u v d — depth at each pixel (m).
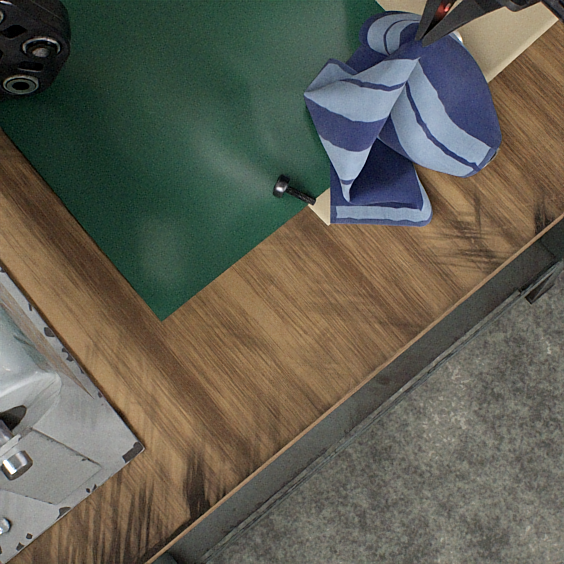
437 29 0.702
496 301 1.410
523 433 1.571
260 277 0.804
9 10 0.729
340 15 0.857
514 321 1.614
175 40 0.855
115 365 0.790
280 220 0.814
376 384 1.387
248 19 0.858
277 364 0.786
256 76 0.845
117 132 0.836
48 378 0.606
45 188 0.827
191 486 0.765
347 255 0.806
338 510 1.550
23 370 0.591
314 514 1.550
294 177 0.822
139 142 0.833
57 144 0.835
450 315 1.407
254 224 0.813
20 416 0.625
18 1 0.731
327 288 0.800
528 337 1.608
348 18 0.856
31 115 0.842
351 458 1.569
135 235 0.814
